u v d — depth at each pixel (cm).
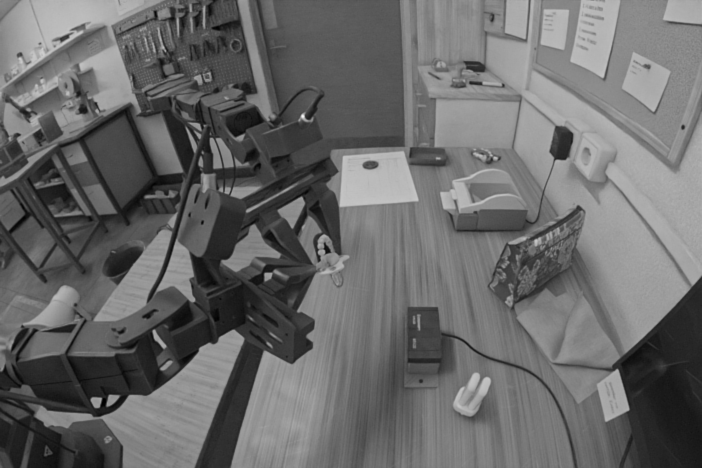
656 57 29.8
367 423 40.0
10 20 150.5
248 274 28.1
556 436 33.2
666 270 34.0
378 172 92.2
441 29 120.2
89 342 16.1
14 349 13.6
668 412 16.6
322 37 185.4
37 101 213.3
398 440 37.6
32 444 26.2
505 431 35.8
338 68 199.6
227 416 85.6
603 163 48.5
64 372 14.8
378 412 41.1
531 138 88.3
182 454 39.4
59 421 41.3
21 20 152.9
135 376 17.0
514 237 65.1
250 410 42.7
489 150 97.8
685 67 24.5
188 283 69.7
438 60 124.2
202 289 21.5
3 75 189.0
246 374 97.1
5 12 141.3
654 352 20.4
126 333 17.1
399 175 89.7
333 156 104.0
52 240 229.4
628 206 44.2
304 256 34.7
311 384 45.6
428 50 127.9
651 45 30.1
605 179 50.7
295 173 35.0
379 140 234.2
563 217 49.8
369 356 48.5
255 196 33.5
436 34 122.1
